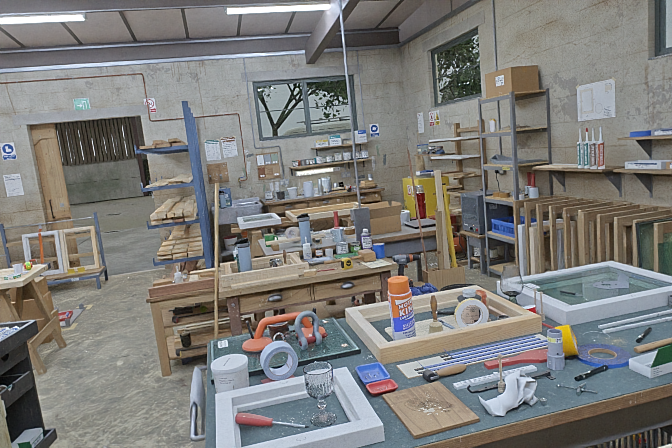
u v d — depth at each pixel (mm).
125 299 6077
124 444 2902
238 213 7186
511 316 1869
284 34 7514
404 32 7705
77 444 2955
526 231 4516
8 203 6939
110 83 7048
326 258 3589
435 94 7109
